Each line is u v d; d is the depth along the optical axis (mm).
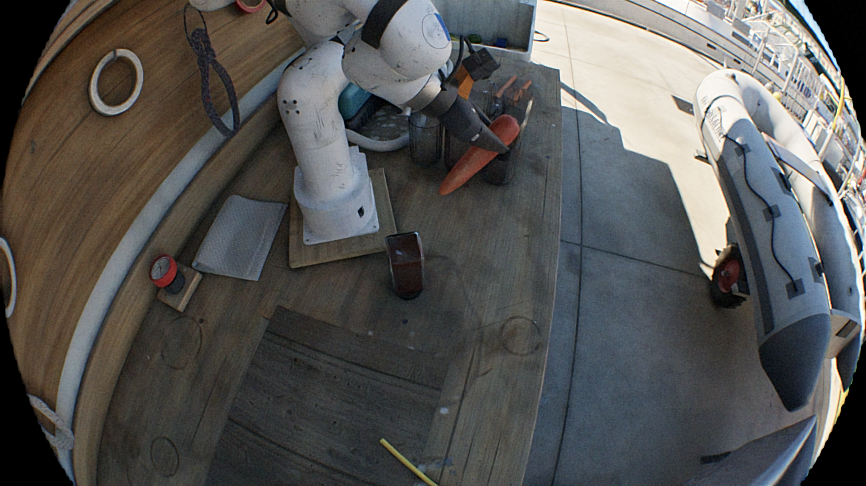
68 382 263
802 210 1316
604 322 1393
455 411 418
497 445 390
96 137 297
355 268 542
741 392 1119
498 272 544
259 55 615
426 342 475
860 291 557
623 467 1012
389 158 694
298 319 485
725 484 464
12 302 118
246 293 507
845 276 743
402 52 281
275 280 524
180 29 383
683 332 1344
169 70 400
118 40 267
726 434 1008
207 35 419
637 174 1976
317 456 371
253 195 633
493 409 419
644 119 2399
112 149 337
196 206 567
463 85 386
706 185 1975
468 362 459
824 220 1014
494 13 1586
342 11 263
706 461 924
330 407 412
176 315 473
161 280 432
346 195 510
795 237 746
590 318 1406
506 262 555
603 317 1407
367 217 566
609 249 1624
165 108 424
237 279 522
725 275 1328
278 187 646
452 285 529
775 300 748
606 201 1818
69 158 253
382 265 547
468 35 1684
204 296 498
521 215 613
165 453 332
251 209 597
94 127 287
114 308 385
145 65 345
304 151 430
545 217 612
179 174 520
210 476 328
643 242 1655
